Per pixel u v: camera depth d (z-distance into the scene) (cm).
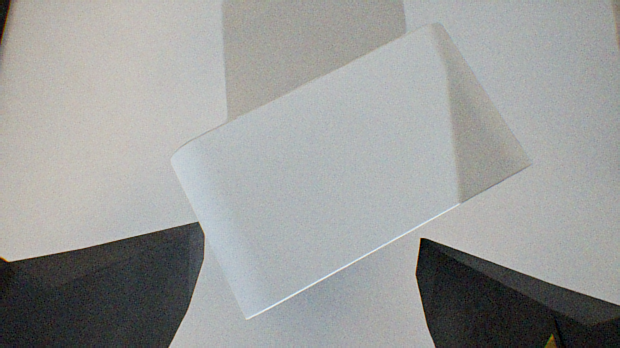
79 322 6.1
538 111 18.2
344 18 19.0
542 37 18.9
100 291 6.5
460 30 18.9
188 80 18.4
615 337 5.1
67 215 17.2
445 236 17.1
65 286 5.7
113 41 18.7
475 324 8.0
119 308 7.0
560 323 6.0
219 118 18.0
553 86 18.4
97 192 17.4
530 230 17.1
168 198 17.3
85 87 18.3
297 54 18.6
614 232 17.1
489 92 18.3
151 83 18.3
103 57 18.6
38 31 18.8
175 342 16.2
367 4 19.1
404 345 16.2
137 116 18.0
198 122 18.0
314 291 16.6
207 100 18.2
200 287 16.6
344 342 16.3
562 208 17.3
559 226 17.2
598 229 17.2
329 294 16.6
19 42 18.7
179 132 17.9
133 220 17.1
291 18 19.0
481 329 7.8
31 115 18.0
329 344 16.2
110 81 18.3
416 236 17.1
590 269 16.8
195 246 10.2
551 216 17.3
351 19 19.0
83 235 17.0
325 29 18.9
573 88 18.4
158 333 8.6
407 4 19.2
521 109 18.2
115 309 6.9
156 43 18.7
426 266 10.4
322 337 16.3
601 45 18.8
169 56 18.6
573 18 19.1
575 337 5.7
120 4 19.1
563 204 17.4
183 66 18.5
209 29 18.9
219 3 19.1
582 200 17.4
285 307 16.5
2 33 18.5
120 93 18.2
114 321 6.9
